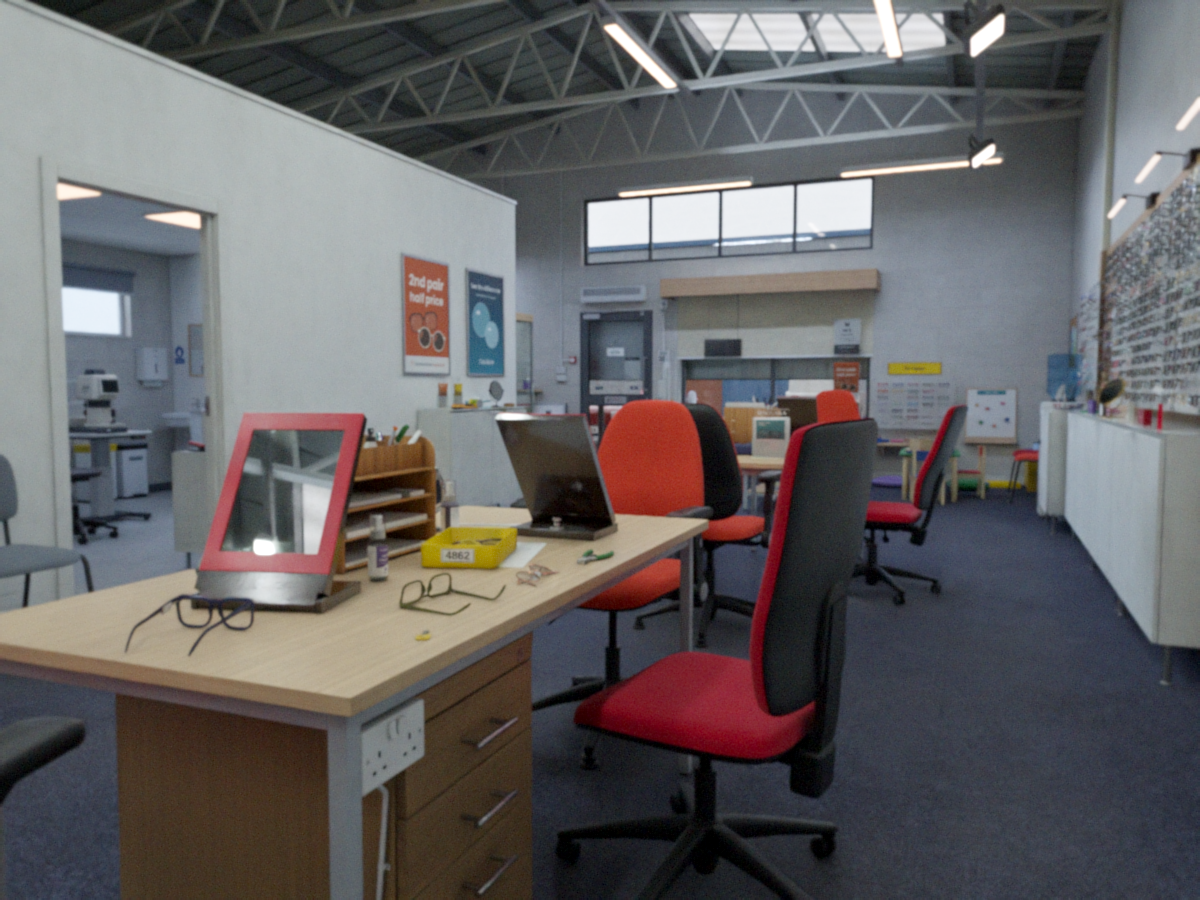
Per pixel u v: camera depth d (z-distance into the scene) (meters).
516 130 11.806
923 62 9.611
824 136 10.329
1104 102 7.807
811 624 1.753
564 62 10.447
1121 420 4.546
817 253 11.038
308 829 1.430
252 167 5.213
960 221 10.401
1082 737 2.873
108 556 5.931
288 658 1.259
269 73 9.671
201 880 1.526
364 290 6.186
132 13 8.141
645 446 3.122
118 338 9.113
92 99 4.277
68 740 0.967
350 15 8.703
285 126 5.451
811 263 11.073
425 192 6.834
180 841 1.539
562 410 12.117
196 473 5.354
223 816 1.498
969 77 9.821
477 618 1.475
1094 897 1.977
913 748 2.779
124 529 7.054
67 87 4.161
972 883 2.029
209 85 4.913
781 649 1.684
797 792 1.838
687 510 2.730
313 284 5.712
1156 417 4.991
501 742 1.629
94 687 1.328
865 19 8.614
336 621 1.457
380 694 1.156
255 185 5.238
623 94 8.698
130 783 1.577
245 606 1.376
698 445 3.053
